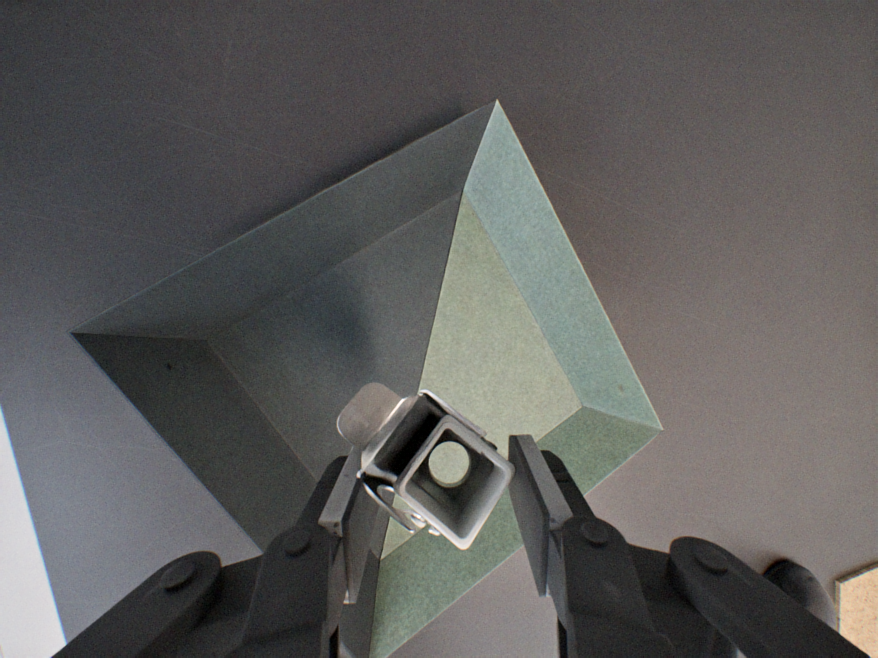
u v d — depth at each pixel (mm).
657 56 257
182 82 188
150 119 186
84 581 197
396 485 97
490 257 237
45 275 181
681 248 277
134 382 167
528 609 270
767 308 304
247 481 189
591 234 256
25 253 178
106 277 187
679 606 57
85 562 196
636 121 257
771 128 288
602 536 64
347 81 208
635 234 265
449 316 233
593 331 231
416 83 217
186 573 58
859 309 332
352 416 87
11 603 192
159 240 192
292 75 201
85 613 198
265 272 189
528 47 233
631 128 257
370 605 219
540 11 233
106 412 192
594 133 250
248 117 197
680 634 58
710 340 291
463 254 232
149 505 201
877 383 348
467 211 230
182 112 189
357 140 212
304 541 64
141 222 189
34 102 174
